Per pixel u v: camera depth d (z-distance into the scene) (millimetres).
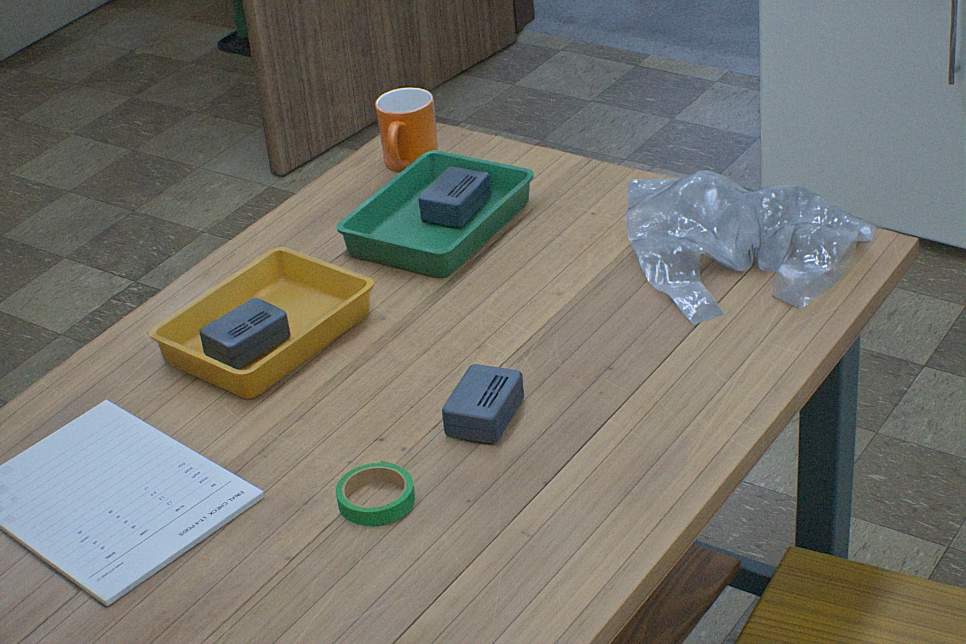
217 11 4821
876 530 2696
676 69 4211
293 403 1869
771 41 3324
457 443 1782
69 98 4410
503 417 1777
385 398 1862
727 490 1704
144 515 1709
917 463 2828
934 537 2666
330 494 1728
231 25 4719
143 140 4144
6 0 4622
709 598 2313
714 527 2743
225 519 1696
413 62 4126
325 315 1932
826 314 1924
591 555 1614
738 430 1757
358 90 4003
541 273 2052
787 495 2793
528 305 1995
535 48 4389
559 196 2208
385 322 1991
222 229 3723
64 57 4654
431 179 2258
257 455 1794
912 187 3307
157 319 2041
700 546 2406
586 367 1878
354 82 3983
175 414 1870
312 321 1999
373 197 2157
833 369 2078
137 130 4197
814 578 1964
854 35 3204
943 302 3232
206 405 1880
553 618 1545
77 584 1635
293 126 3868
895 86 3210
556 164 2283
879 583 1944
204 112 4246
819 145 3387
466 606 1569
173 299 2077
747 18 4448
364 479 1733
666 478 1702
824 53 3266
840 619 1901
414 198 2226
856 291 1958
